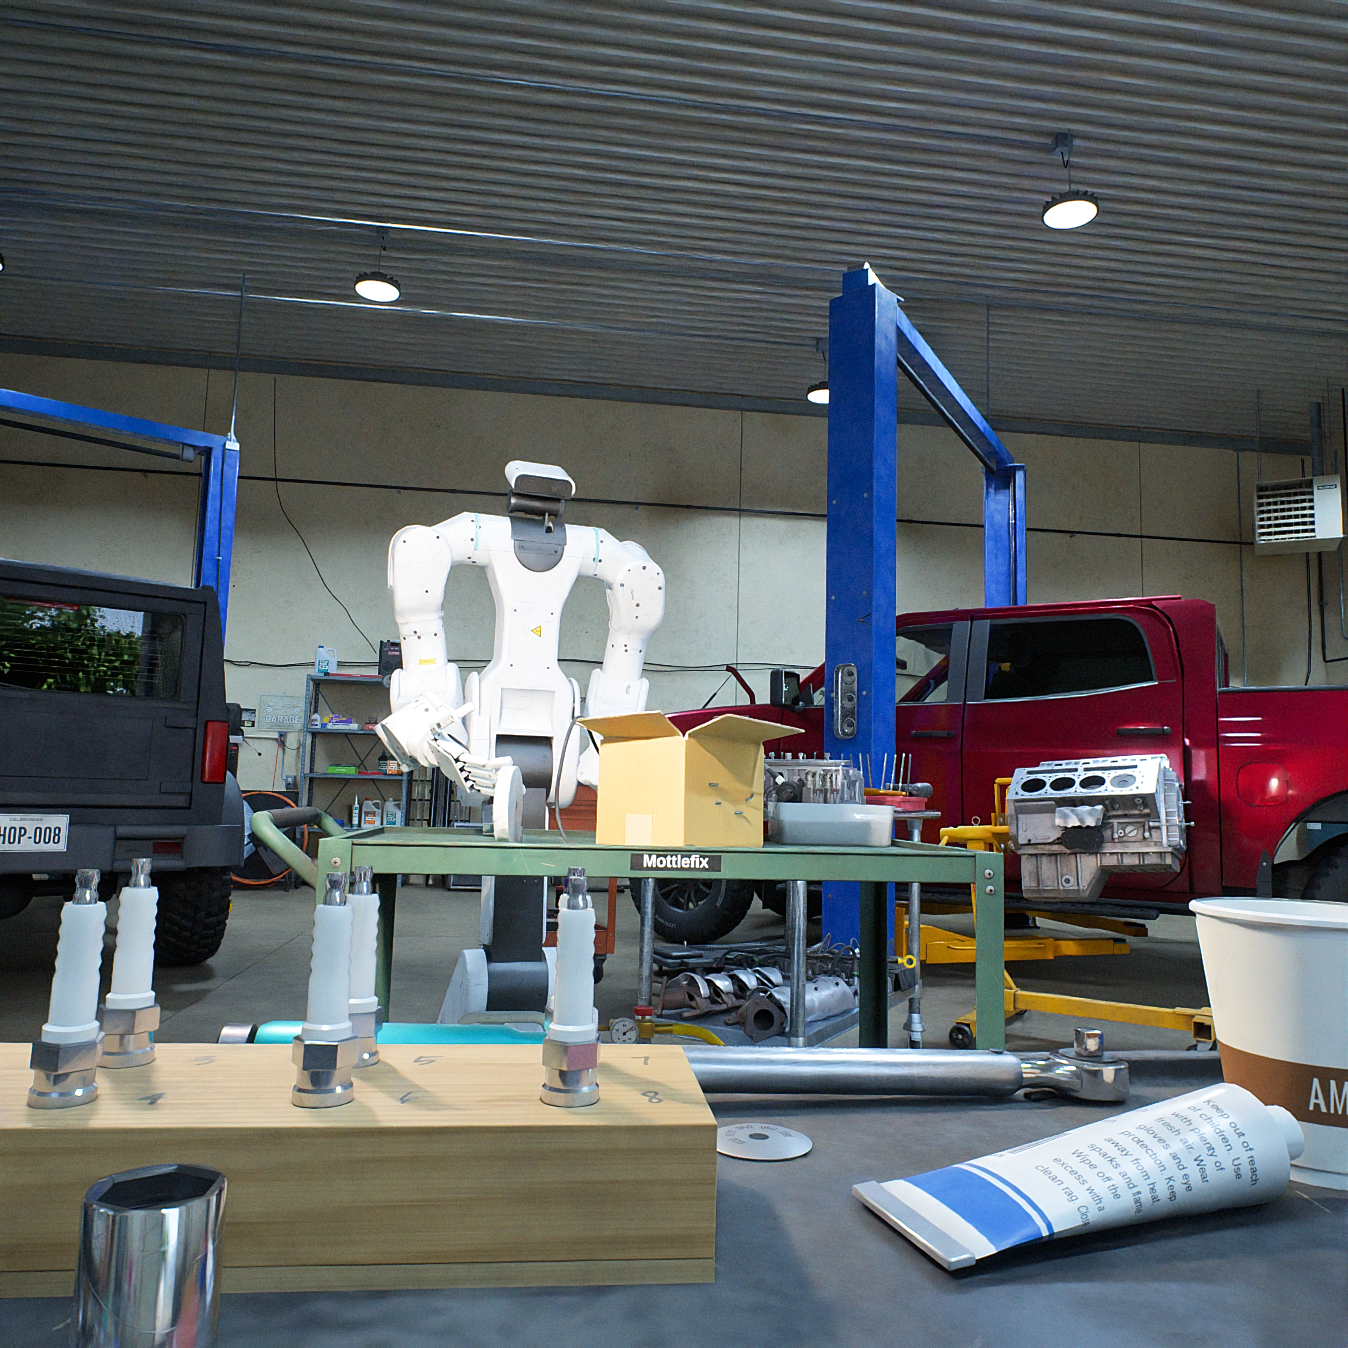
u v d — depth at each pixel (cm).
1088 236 788.2
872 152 688.4
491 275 875.6
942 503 1135.4
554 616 208.3
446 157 708.6
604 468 1086.1
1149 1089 48.5
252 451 1037.2
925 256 818.7
